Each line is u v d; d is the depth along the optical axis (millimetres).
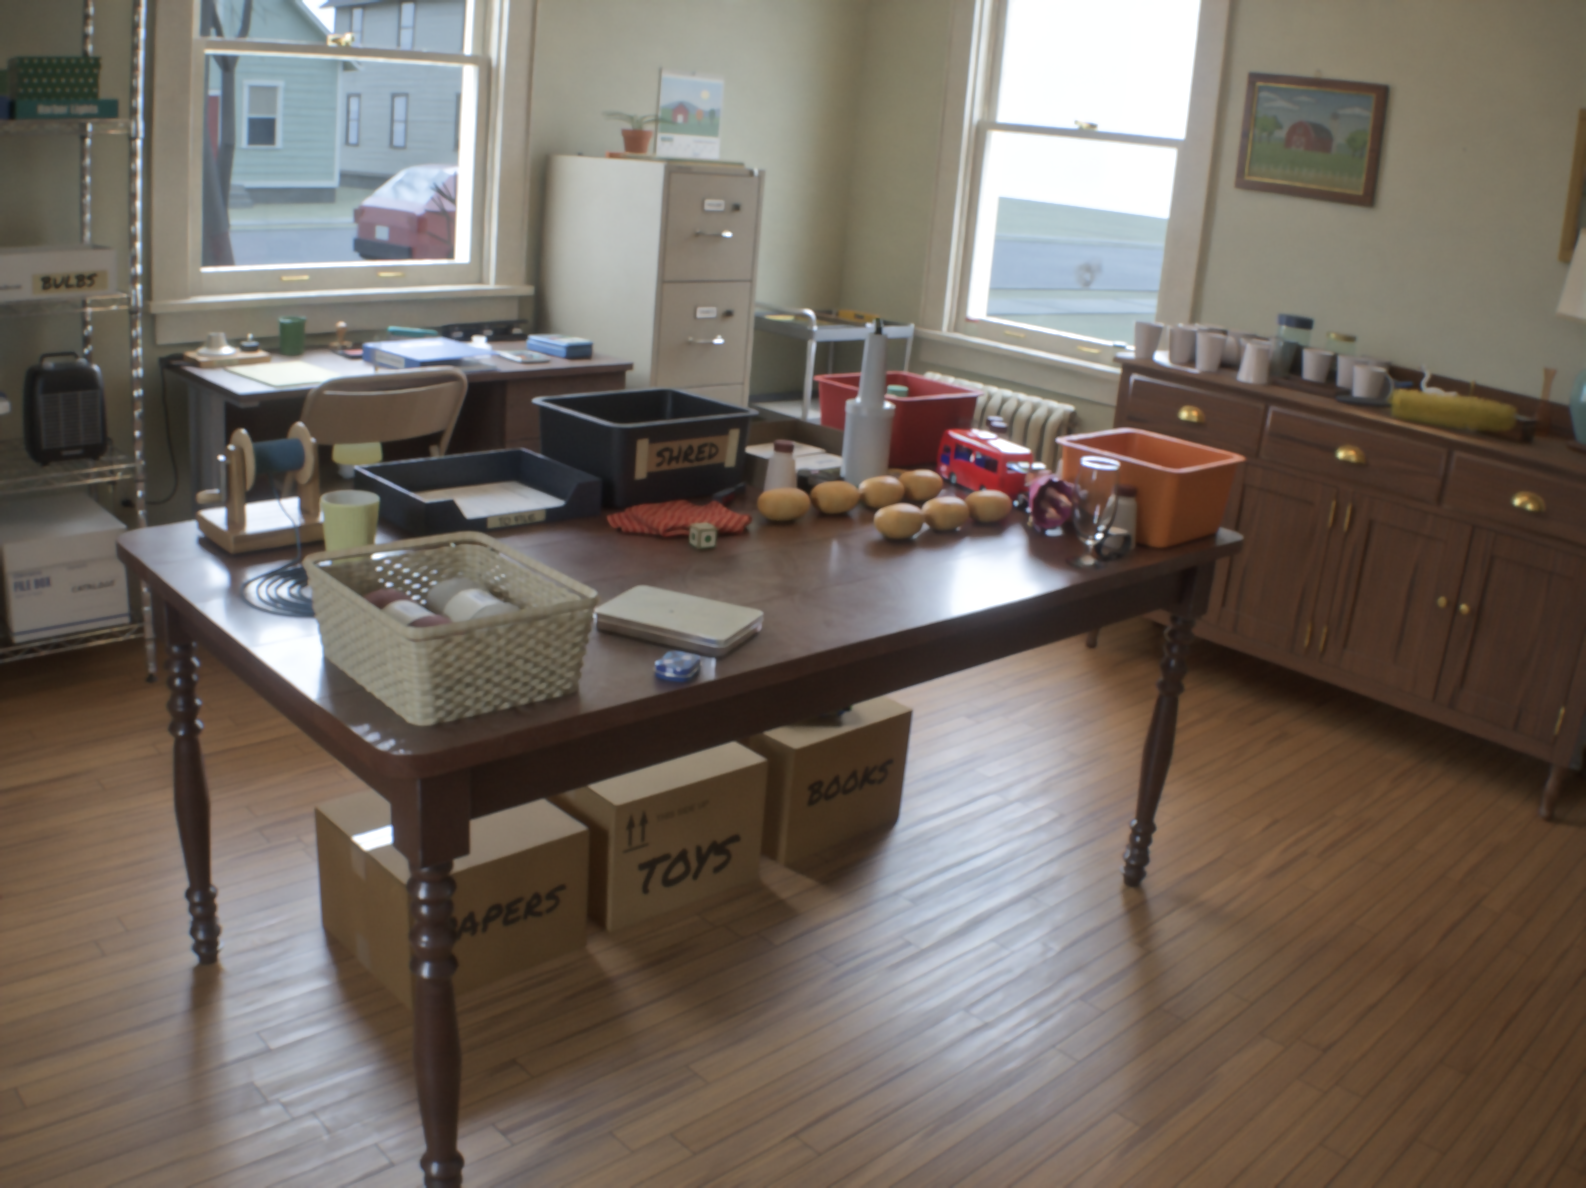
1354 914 2741
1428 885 2876
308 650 1648
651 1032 2218
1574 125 3284
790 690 1876
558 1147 1928
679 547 2191
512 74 4075
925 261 4991
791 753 2713
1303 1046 2287
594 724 1560
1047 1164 1972
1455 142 3542
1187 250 4219
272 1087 1975
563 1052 2144
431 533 2120
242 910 2428
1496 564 3232
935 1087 2137
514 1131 1951
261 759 3016
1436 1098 2147
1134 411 3930
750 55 4709
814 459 2798
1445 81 3525
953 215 4873
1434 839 3096
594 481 2307
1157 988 2446
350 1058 2067
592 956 2415
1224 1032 2321
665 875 2550
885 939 2550
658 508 2374
